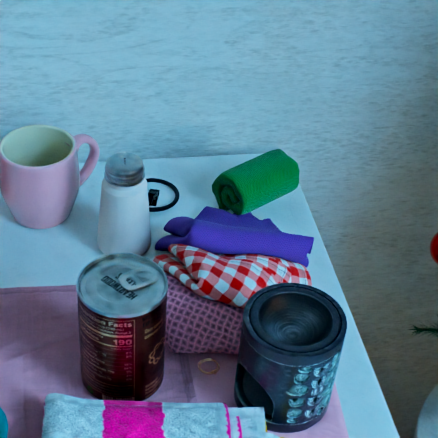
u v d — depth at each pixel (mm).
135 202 901
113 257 780
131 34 999
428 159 1191
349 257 1282
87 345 763
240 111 1091
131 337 741
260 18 1014
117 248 930
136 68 1028
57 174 924
